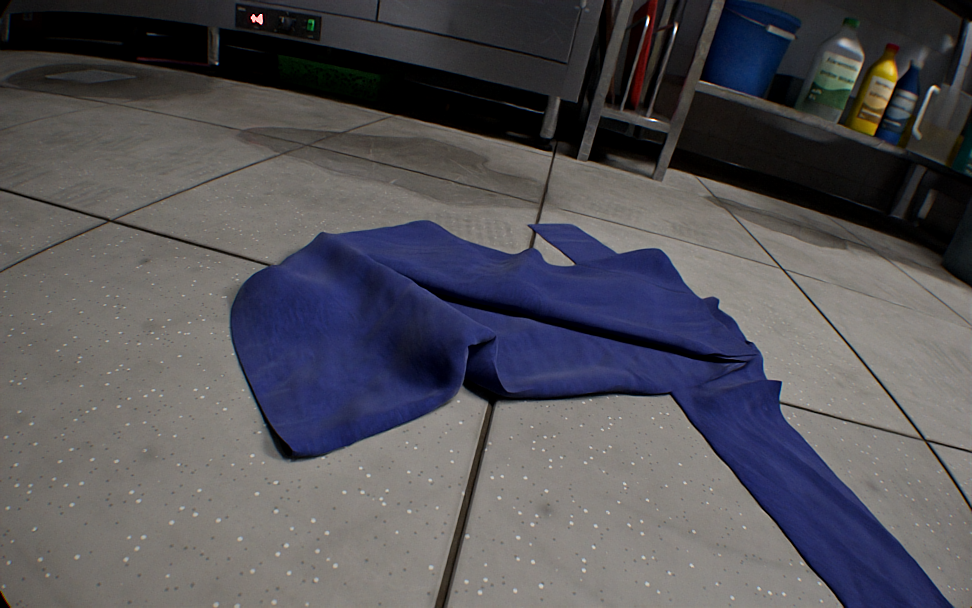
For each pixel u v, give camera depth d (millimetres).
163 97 905
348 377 317
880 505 312
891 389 469
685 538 261
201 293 366
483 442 298
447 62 1076
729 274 665
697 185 1212
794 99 1429
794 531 276
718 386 398
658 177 1134
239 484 233
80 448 224
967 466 372
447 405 317
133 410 255
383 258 429
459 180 784
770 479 313
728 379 414
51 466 211
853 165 1724
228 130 775
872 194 1756
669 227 806
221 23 1106
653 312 488
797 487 311
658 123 1083
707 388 393
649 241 715
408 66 1839
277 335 334
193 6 1095
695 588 234
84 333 296
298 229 500
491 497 261
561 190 866
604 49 1200
